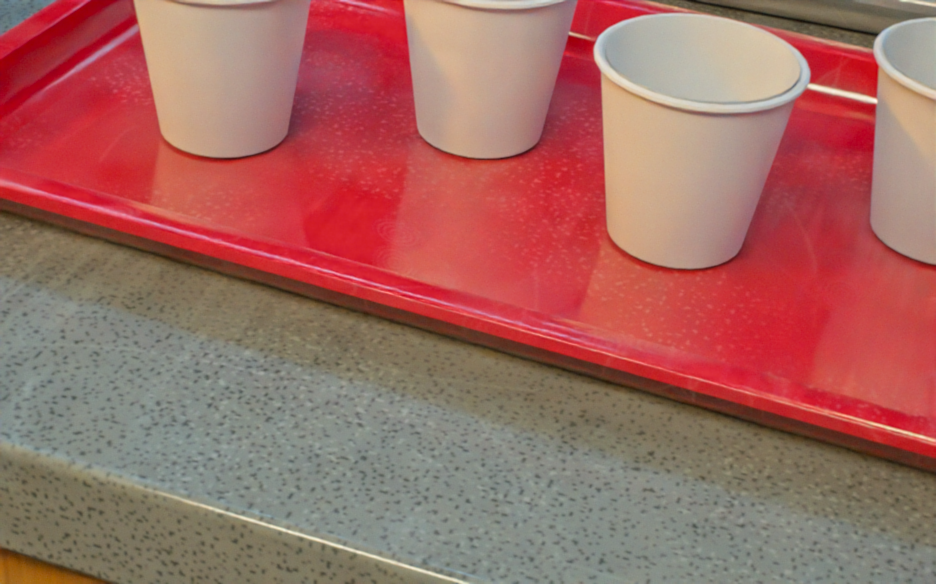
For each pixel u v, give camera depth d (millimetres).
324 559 318
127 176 420
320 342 370
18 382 351
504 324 351
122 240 391
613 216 404
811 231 420
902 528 331
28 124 439
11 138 432
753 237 416
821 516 332
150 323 372
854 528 330
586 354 347
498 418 352
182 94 419
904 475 345
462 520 324
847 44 482
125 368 357
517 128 435
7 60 441
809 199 434
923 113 387
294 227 405
